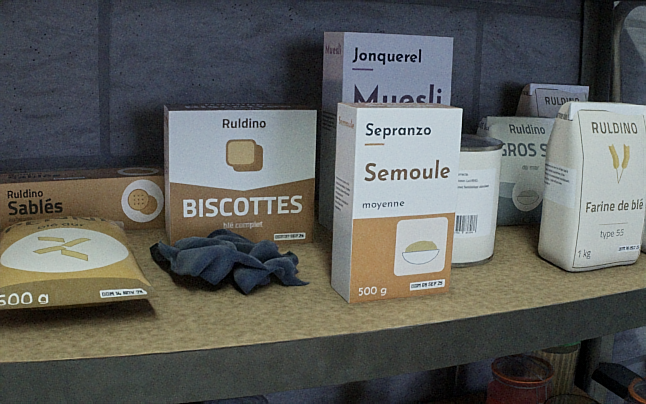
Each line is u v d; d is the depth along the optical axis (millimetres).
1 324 486
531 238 770
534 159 801
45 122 798
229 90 866
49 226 564
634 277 638
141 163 850
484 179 652
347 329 515
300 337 499
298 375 501
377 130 541
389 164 550
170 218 684
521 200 809
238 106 714
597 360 1095
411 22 928
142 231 751
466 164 642
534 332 570
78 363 444
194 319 523
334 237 590
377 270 568
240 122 683
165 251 604
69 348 458
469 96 983
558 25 1010
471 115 992
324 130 777
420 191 565
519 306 566
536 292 599
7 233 569
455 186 576
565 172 640
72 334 481
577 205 632
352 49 722
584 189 629
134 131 837
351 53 722
